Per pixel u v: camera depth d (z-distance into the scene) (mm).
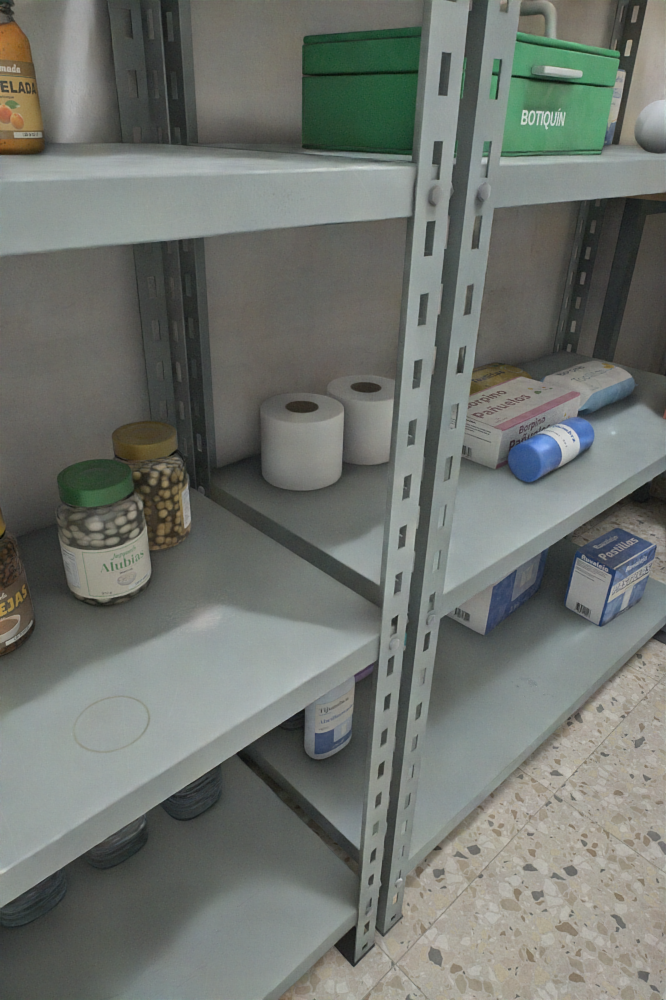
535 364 1408
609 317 1506
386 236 1039
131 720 552
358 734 1111
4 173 316
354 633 653
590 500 898
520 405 1025
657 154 814
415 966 919
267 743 1090
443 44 432
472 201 507
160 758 520
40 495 809
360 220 444
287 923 847
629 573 1340
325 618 672
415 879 1025
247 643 637
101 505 630
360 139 641
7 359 726
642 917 984
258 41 786
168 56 699
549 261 1374
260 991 780
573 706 1189
